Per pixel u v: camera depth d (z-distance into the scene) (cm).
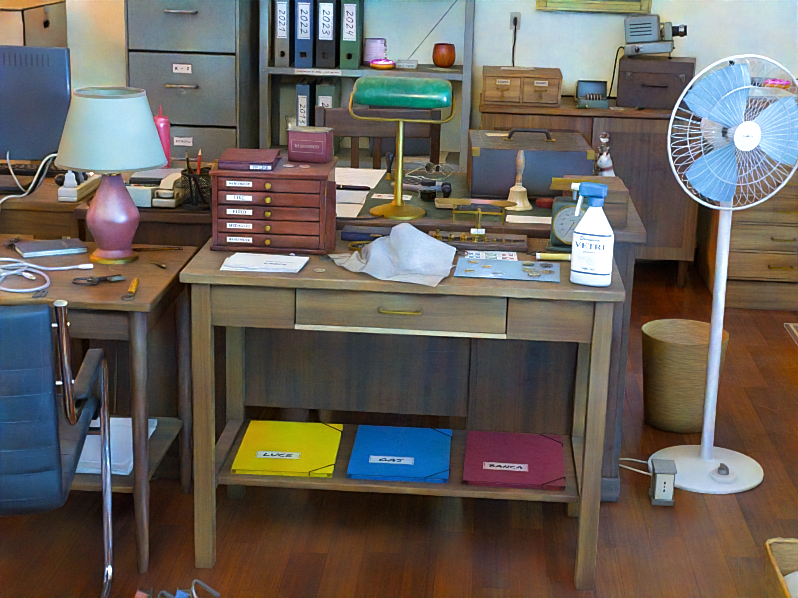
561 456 348.3
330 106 594.4
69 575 328.7
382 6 616.2
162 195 366.6
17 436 257.5
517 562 341.8
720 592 329.5
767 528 364.9
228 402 366.3
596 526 324.1
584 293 307.1
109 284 323.7
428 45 619.3
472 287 308.5
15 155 404.1
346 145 633.9
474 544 350.8
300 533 354.2
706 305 573.1
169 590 322.9
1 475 260.6
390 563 339.3
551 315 312.3
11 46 396.0
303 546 347.0
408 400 376.3
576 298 307.5
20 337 250.3
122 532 351.9
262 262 319.5
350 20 583.8
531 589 328.3
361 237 346.2
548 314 312.3
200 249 367.7
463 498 378.1
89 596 319.1
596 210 307.5
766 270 561.7
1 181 409.2
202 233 366.5
